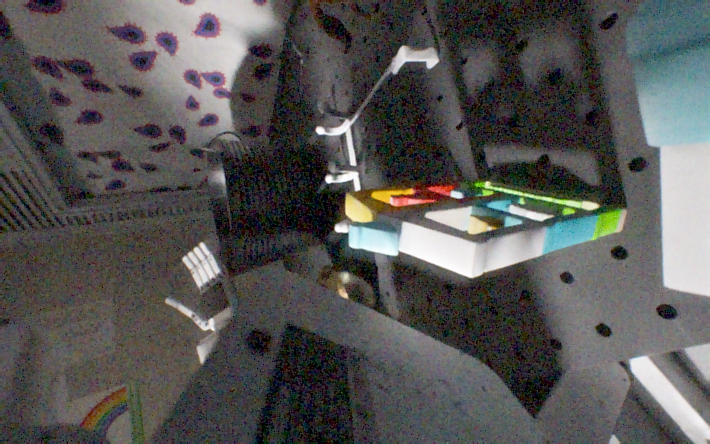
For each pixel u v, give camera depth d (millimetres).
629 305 264
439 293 463
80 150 891
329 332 70
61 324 1136
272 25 821
